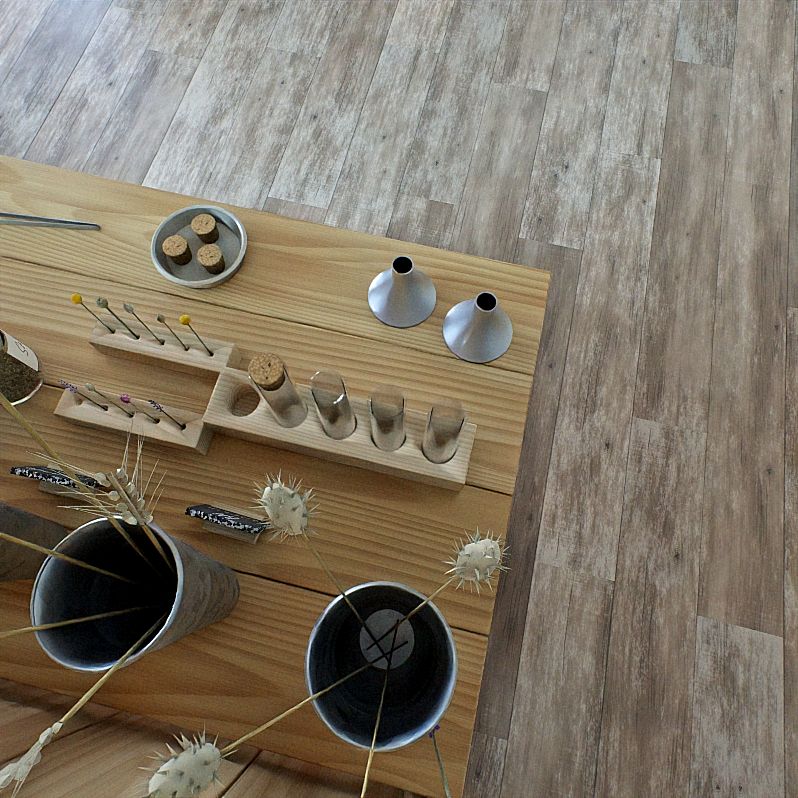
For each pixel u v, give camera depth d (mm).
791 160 1805
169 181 1772
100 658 322
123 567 393
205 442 528
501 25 2002
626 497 1444
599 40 1979
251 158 1804
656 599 1362
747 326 1608
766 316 1619
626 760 1250
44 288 597
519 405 555
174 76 1916
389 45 1969
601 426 1507
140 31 1984
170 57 1945
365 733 307
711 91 1901
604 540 1407
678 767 1247
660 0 2043
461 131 1844
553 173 1788
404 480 529
